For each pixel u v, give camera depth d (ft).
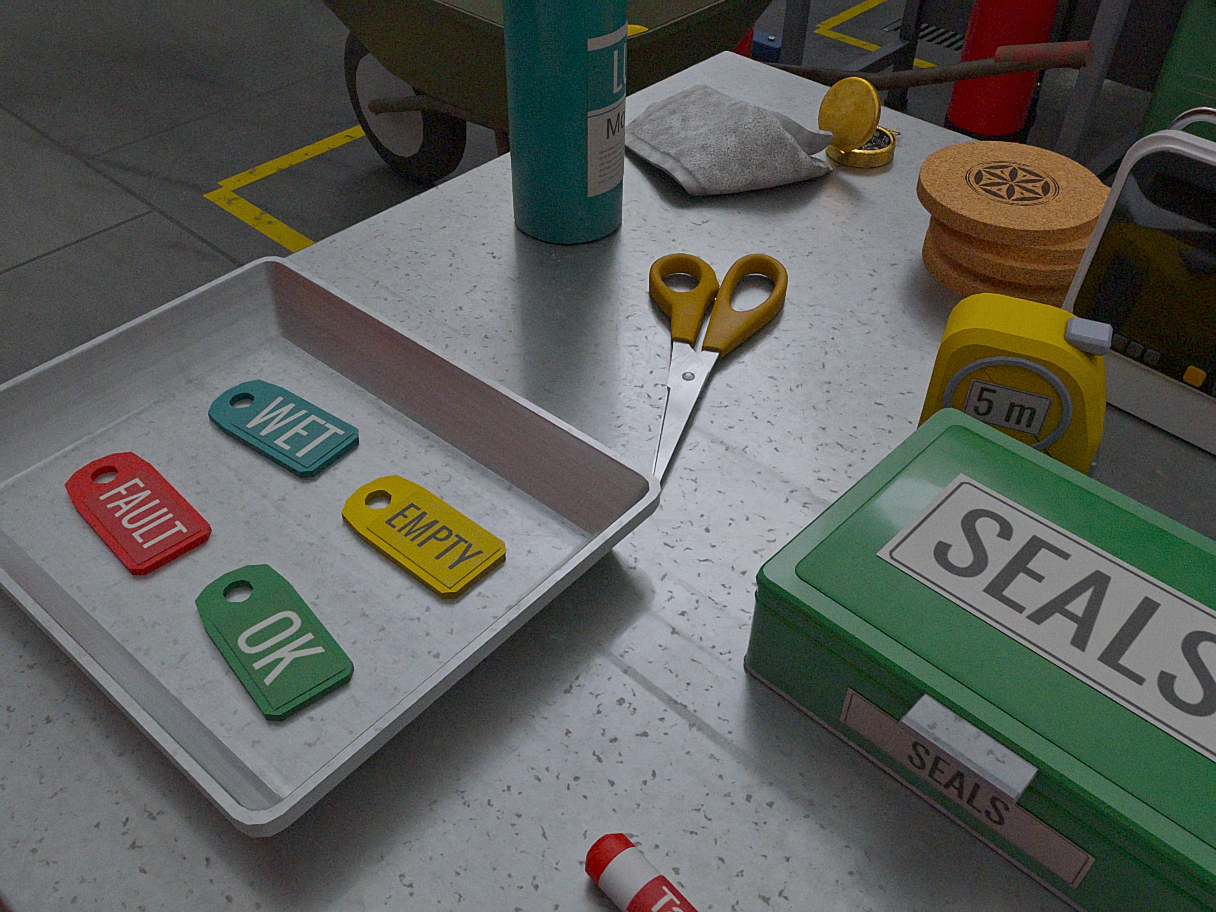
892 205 2.213
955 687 1.135
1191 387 1.639
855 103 2.257
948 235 1.953
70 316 6.354
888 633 1.184
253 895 1.144
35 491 1.562
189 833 1.194
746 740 1.289
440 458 1.623
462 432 1.636
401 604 1.418
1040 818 1.112
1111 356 1.717
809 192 2.248
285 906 1.136
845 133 2.282
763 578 1.246
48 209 7.237
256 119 8.239
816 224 2.155
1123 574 1.246
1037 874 1.160
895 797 1.237
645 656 1.377
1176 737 1.088
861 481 1.362
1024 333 1.496
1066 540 1.284
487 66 5.233
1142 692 1.127
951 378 1.557
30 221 7.123
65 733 1.285
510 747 1.278
